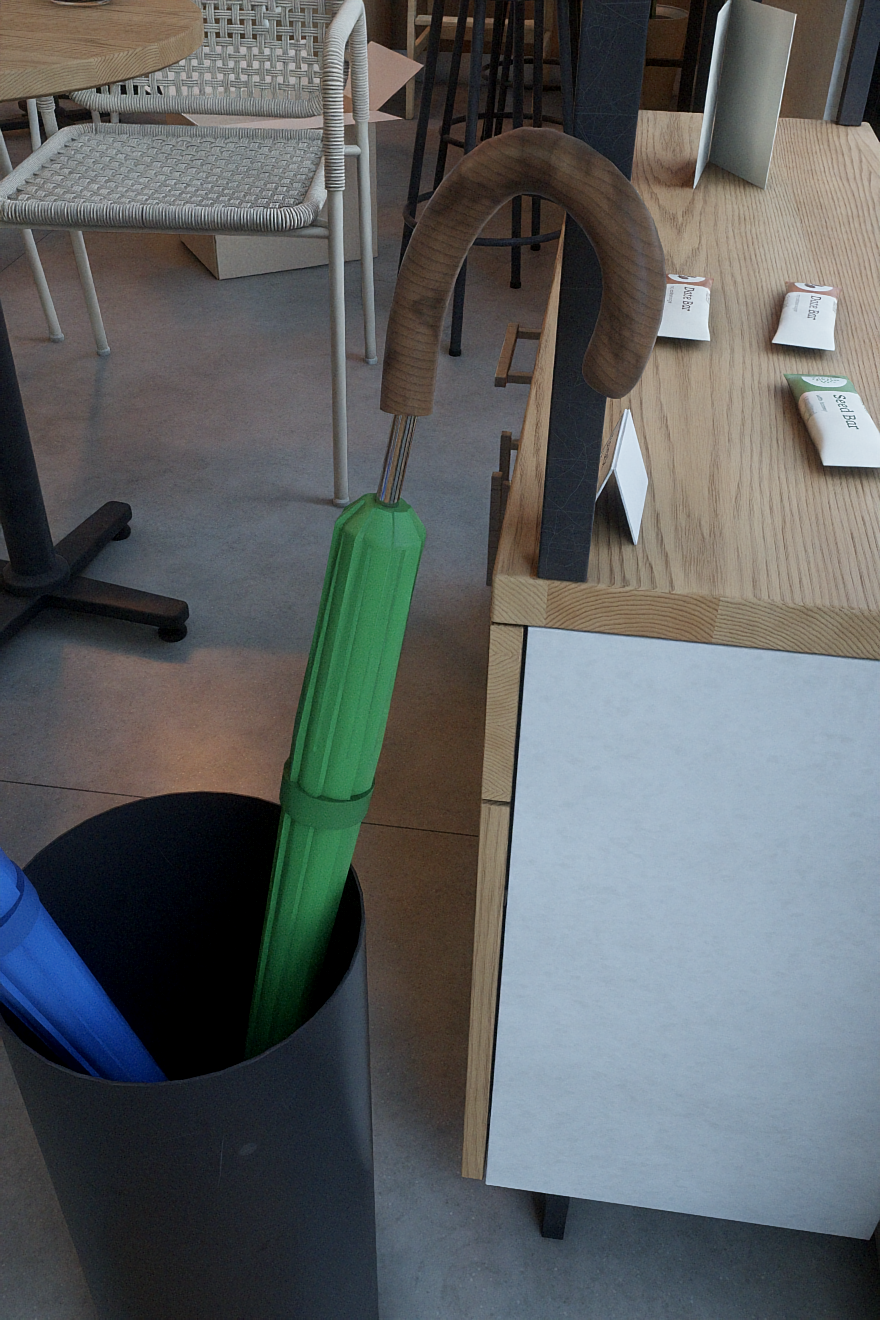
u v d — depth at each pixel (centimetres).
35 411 217.3
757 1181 89.4
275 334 247.4
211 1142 59.4
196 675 157.1
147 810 71.4
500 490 108.1
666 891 71.8
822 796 65.5
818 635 59.2
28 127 362.7
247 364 235.3
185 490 195.6
